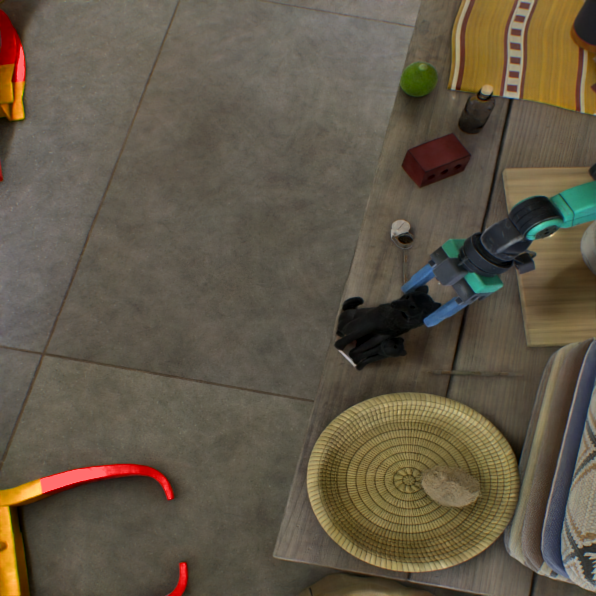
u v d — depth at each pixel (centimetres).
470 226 106.6
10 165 184.8
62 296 175.9
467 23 115.8
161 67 194.5
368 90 195.4
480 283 76.7
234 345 174.4
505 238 73.3
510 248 74.0
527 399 99.8
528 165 109.8
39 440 166.3
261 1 201.6
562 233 105.2
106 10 198.7
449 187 108.2
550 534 79.2
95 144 187.4
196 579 159.6
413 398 93.9
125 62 194.5
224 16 199.8
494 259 75.5
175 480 165.2
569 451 81.7
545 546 79.7
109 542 160.9
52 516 161.9
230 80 194.3
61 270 177.7
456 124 111.2
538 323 101.3
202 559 160.8
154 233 181.3
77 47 195.1
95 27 197.1
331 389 99.0
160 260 179.4
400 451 96.3
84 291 176.4
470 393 99.7
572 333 101.1
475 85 112.6
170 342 173.9
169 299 176.8
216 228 182.4
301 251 181.8
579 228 105.6
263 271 179.8
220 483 165.4
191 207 183.7
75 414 168.3
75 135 187.9
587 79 114.1
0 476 163.7
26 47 194.4
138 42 196.4
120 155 187.0
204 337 174.6
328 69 196.6
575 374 89.4
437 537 93.3
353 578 145.8
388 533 93.3
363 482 95.0
